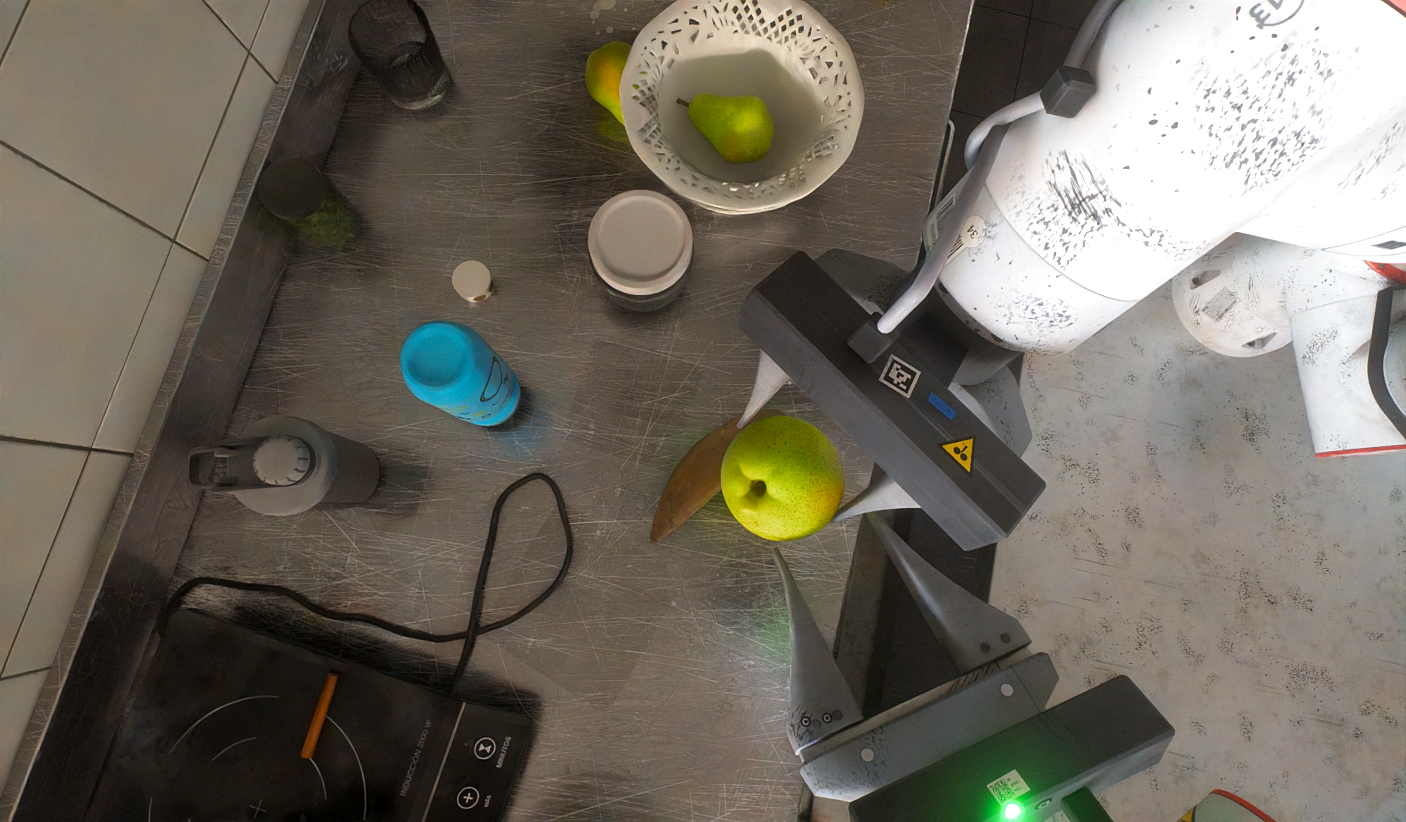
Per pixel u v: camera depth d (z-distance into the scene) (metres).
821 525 0.416
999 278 0.262
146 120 0.615
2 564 0.588
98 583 0.672
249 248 0.754
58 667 0.659
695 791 0.743
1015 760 0.278
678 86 0.809
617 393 0.809
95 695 0.701
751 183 0.764
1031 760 0.277
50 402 0.594
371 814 0.678
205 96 0.671
